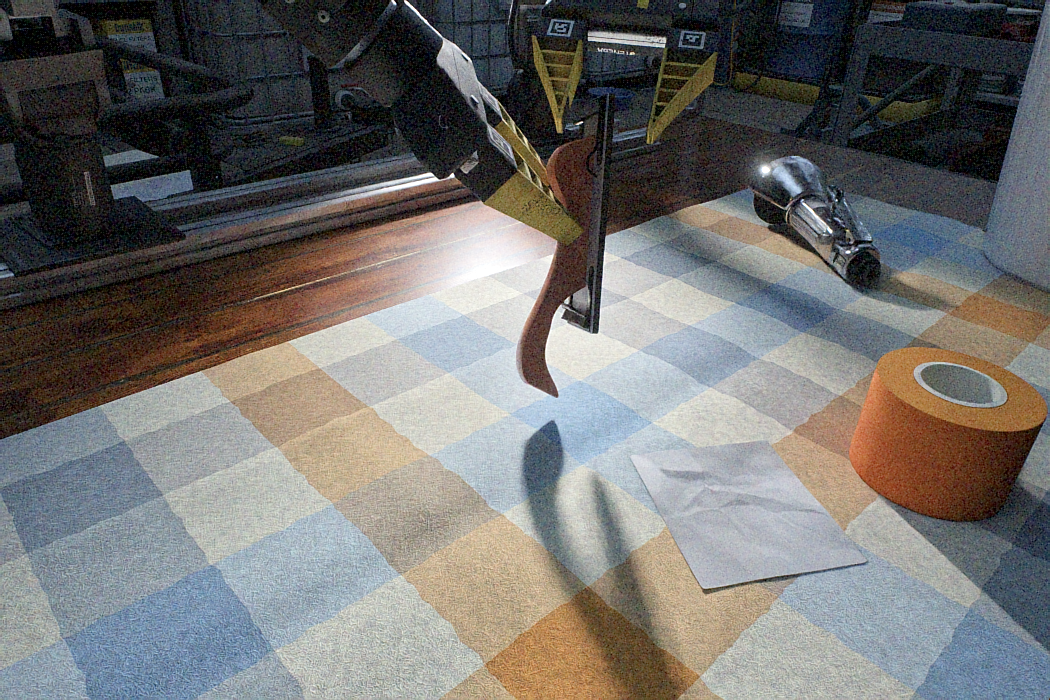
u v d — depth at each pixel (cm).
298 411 49.4
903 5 461.2
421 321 61.3
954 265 76.0
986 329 63.5
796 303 66.4
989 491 41.4
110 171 137.7
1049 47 66.7
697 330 61.3
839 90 320.6
